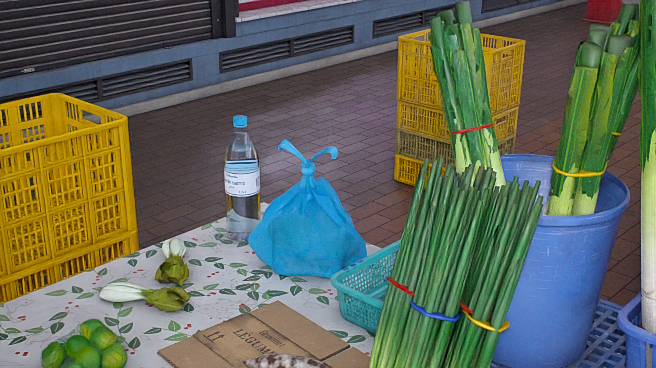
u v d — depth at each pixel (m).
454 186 1.124
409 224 1.154
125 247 2.501
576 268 1.152
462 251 1.066
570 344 1.223
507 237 1.046
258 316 1.697
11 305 1.750
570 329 1.207
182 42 6.460
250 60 6.982
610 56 0.975
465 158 1.244
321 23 7.483
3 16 5.337
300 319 1.687
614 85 0.995
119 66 5.992
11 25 5.393
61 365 1.543
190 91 6.492
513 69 4.595
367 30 7.996
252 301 1.770
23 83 5.468
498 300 1.049
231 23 6.684
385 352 1.158
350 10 7.729
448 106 1.239
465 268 1.067
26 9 5.441
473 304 1.080
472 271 1.099
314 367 1.441
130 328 1.666
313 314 1.721
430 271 1.084
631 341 1.049
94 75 5.856
